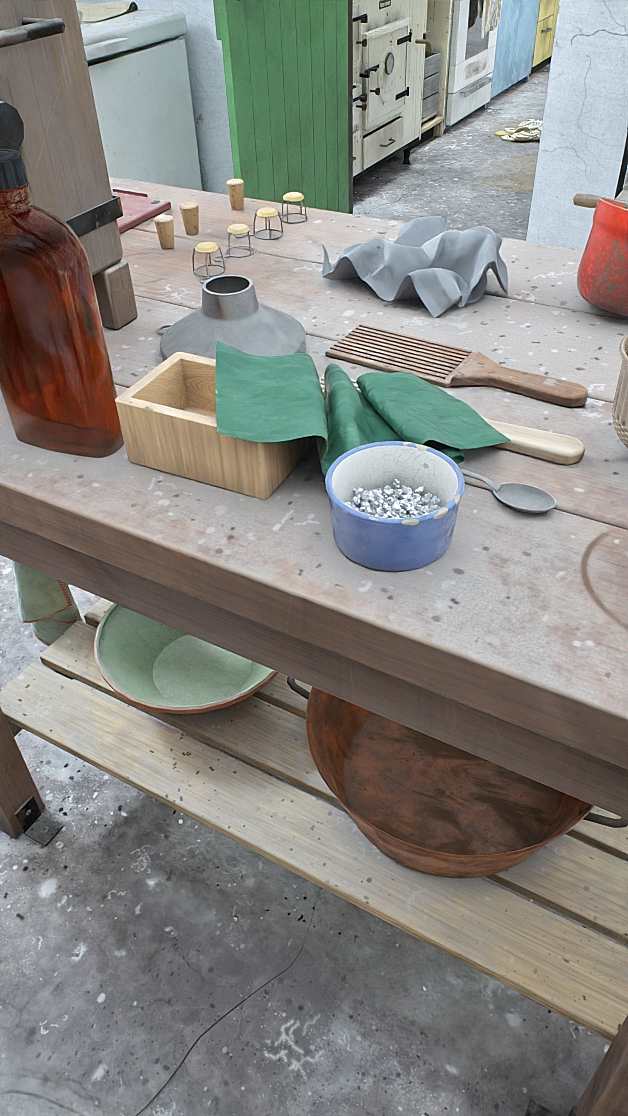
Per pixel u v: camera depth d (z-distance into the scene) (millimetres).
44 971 1172
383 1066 1066
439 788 1097
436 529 505
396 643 493
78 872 1283
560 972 917
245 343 716
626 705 437
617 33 1973
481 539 545
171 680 1249
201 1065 1074
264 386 597
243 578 532
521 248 931
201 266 920
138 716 1210
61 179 687
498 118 4669
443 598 504
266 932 1202
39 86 641
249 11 2124
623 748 448
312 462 621
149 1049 1091
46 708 1228
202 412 663
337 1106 1034
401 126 3771
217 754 1154
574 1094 1035
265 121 2334
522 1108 1026
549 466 606
